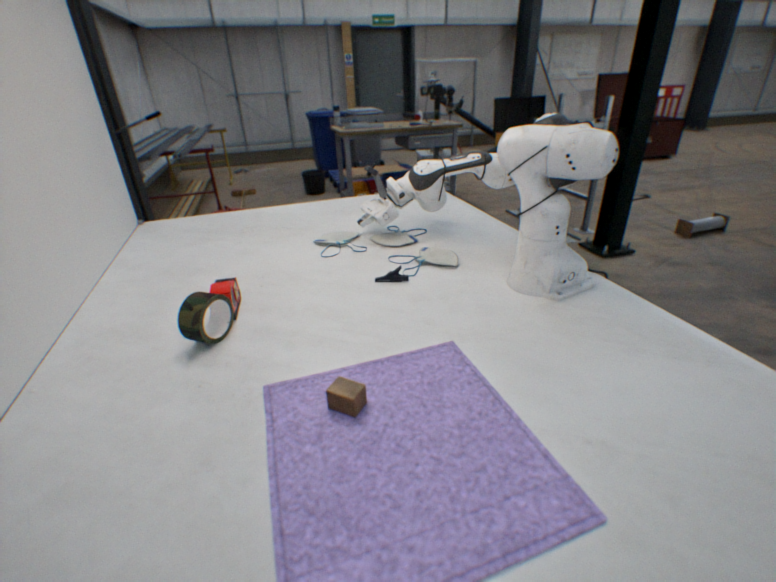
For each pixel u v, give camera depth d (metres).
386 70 7.451
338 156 4.502
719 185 5.035
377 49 7.255
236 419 0.666
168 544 0.487
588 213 3.661
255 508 0.526
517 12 7.611
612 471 0.557
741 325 2.320
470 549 0.468
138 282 1.141
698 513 0.499
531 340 0.835
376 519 0.504
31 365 0.789
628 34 8.426
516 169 0.916
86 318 0.973
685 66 9.147
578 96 8.722
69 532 0.503
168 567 0.464
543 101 6.774
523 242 0.979
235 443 0.622
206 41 6.459
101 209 1.273
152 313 0.984
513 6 7.544
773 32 9.414
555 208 0.908
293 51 6.862
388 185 1.320
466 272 1.129
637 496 0.523
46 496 0.549
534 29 7.197
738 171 5.667
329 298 1.022
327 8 6.729
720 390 0.687
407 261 1.209
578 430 0.623
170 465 0.589
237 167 7.089
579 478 0.549
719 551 0.459
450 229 1.443
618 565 0.450
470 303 0.977
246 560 0.469
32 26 1.030
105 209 1.305
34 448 0.624
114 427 0.658
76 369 0.797
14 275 0.787
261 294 1.053
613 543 0.472
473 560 0.457
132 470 0.583
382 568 0.453
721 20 8.464
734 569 0.441
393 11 7.024
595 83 8.701
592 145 0.814
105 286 1.125
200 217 1.672
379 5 6.924
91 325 0.943
